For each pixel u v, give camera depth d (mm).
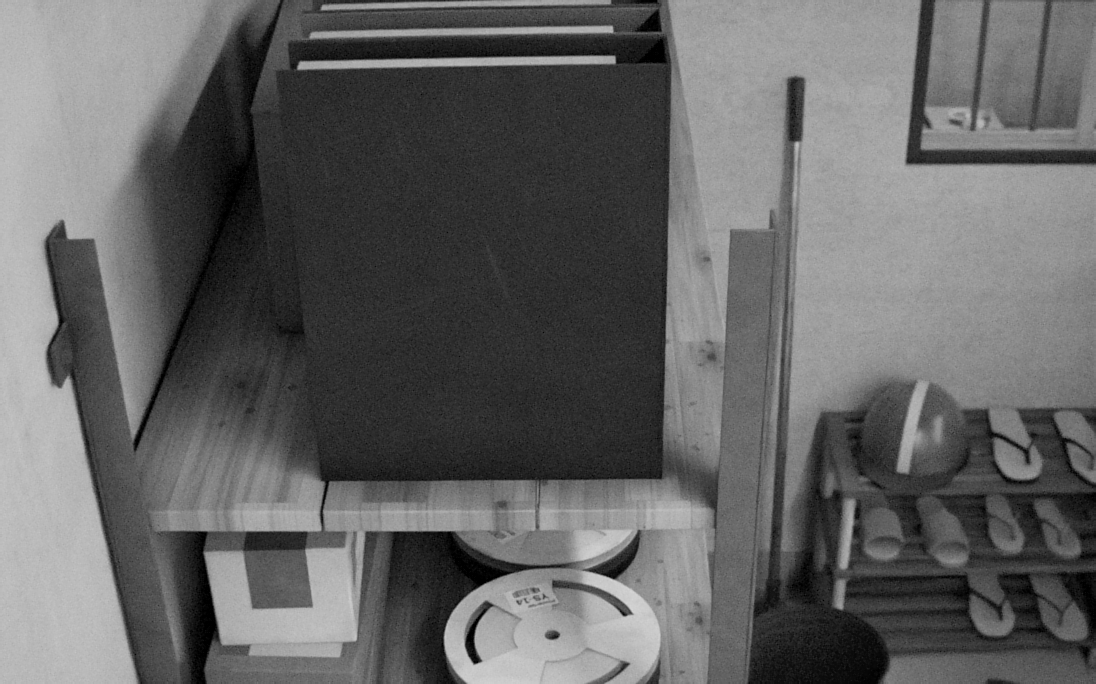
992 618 3322
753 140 3005
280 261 1286
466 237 1037
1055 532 3238
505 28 1058
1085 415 3267
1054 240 3104
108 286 1151
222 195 1534
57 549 1026
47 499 1008
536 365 1089
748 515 1104
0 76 925
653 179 1012
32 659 971
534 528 1119
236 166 1599
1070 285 3158
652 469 1134
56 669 1016
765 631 3143
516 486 1135
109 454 1087
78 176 1079
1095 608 3360
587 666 1311
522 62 1005
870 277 3158
